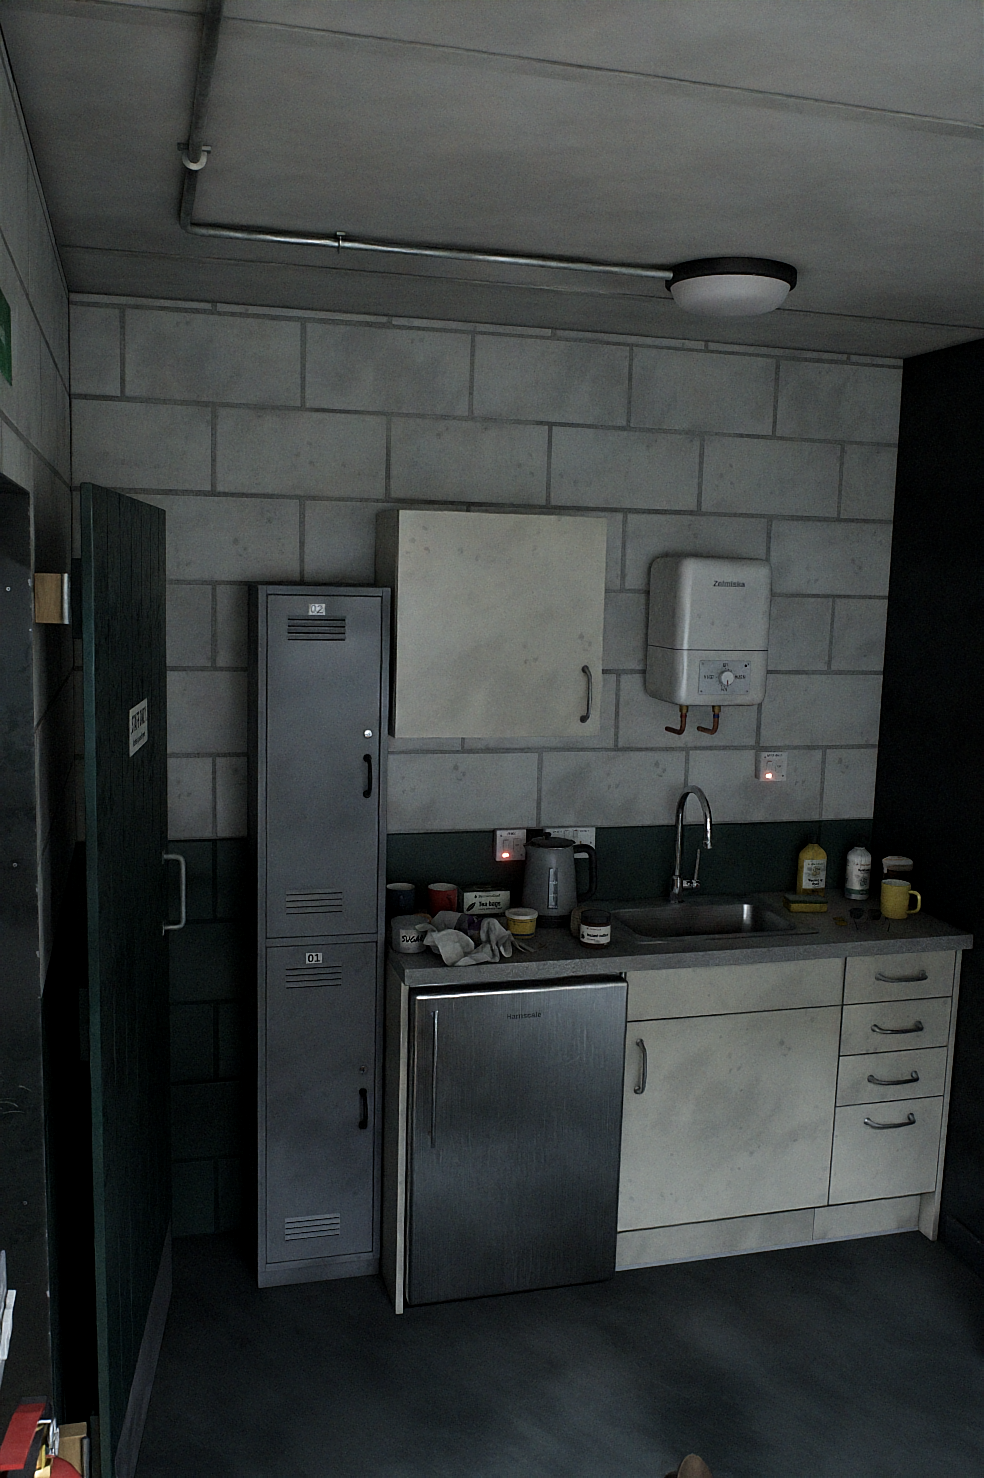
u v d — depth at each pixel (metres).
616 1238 3.194
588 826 3.567
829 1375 2.897
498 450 3.364
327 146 1.939
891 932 3.356
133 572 2.418
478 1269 3.100
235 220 2.371
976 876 3.346
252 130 1.874
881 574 3.719
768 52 1.543
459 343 3.298
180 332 3.111
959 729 3.411
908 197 2.112
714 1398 2.807
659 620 3.420
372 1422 2.699
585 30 1.497
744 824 3.714
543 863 3.318
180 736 3.246
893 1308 3.174
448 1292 3.087
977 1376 2.901
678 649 3.320
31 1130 2.058
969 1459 2.619
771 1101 3.304
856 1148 3.396
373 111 1.785
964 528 3.379
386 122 1.828
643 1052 3.142
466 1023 3.001
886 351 3.536
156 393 3.115
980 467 3.310
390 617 3.119
